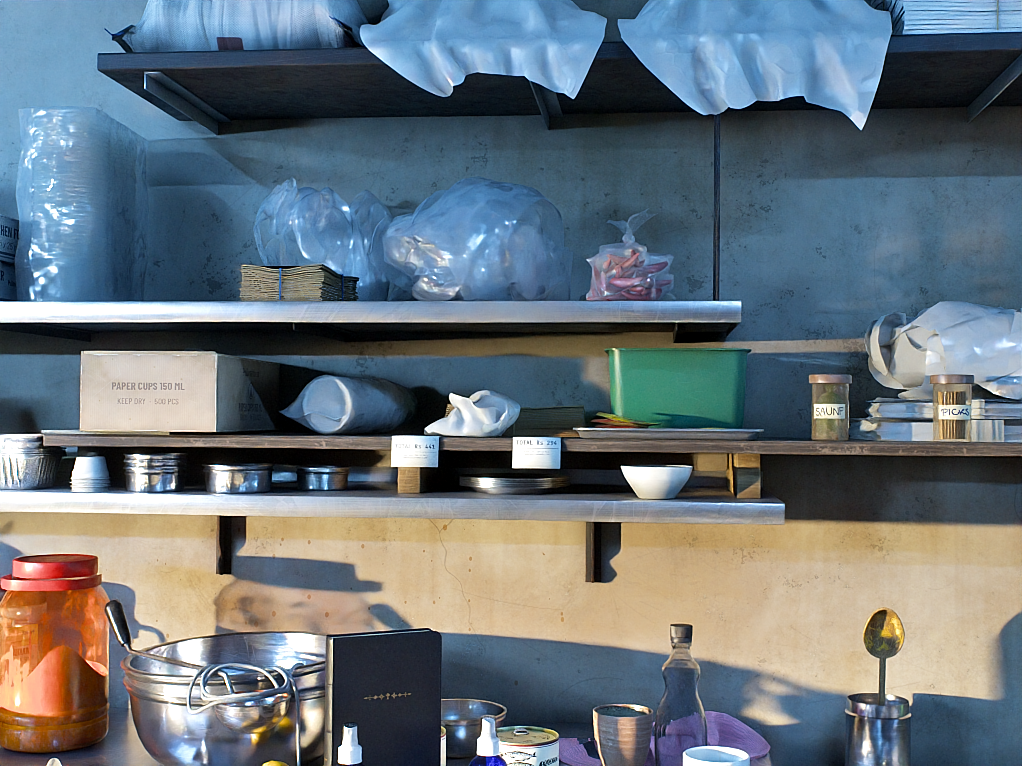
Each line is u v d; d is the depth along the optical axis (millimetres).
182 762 1808
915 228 2146
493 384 2216
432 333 2230
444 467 2161
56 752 1965
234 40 1967
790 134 2172
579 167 2209
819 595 2149
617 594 2185
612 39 2208
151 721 1818
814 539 2152
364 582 2232
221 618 2258
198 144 2283
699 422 1942
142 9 2299
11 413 2308
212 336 2272
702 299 2181
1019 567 2116
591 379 2198
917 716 2127
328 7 1928
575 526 2195
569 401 2201
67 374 2299
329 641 1626
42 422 2302
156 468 1908
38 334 2100
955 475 2130
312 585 2242
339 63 1911
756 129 2178
